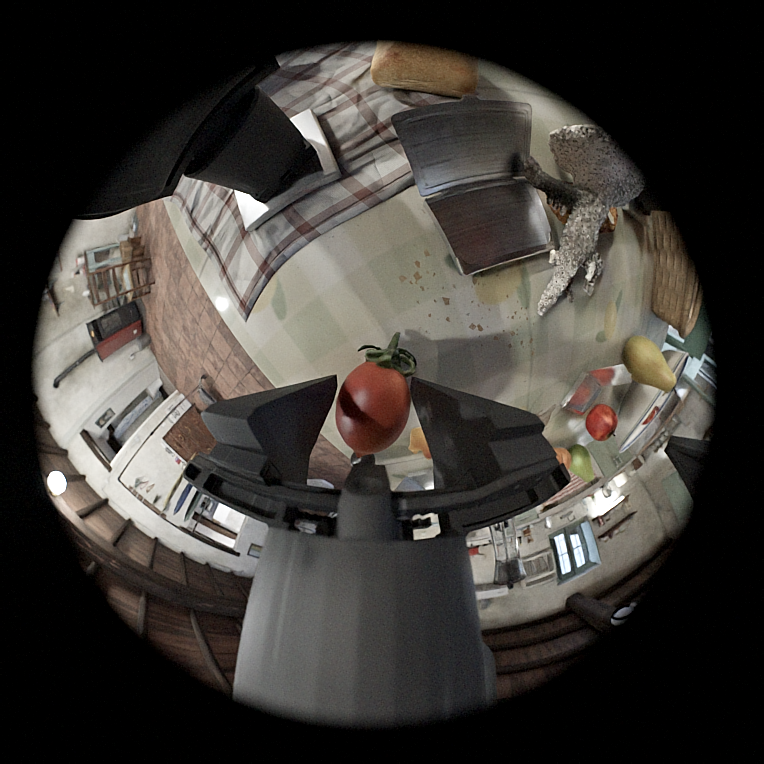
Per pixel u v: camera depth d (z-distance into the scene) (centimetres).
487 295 9.4
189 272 63.1
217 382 134.7
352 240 8.5
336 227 7.9
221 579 74.0
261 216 6.3
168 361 130.9
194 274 65.1
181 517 98.5
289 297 11.3
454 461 5.8
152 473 86.7
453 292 9.8
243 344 14.4
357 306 11.4
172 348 114.0
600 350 7.9
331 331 12.8
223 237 7.3
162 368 146.0
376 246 8.7
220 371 123.9
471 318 10.7
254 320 12.6
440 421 7.1
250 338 13.8
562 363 10.7
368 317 11.9
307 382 8.3
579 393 11.9
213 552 108.8
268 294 11.1
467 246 7.5
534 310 8.9
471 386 14.3
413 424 18.2
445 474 6.5
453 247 7.8
